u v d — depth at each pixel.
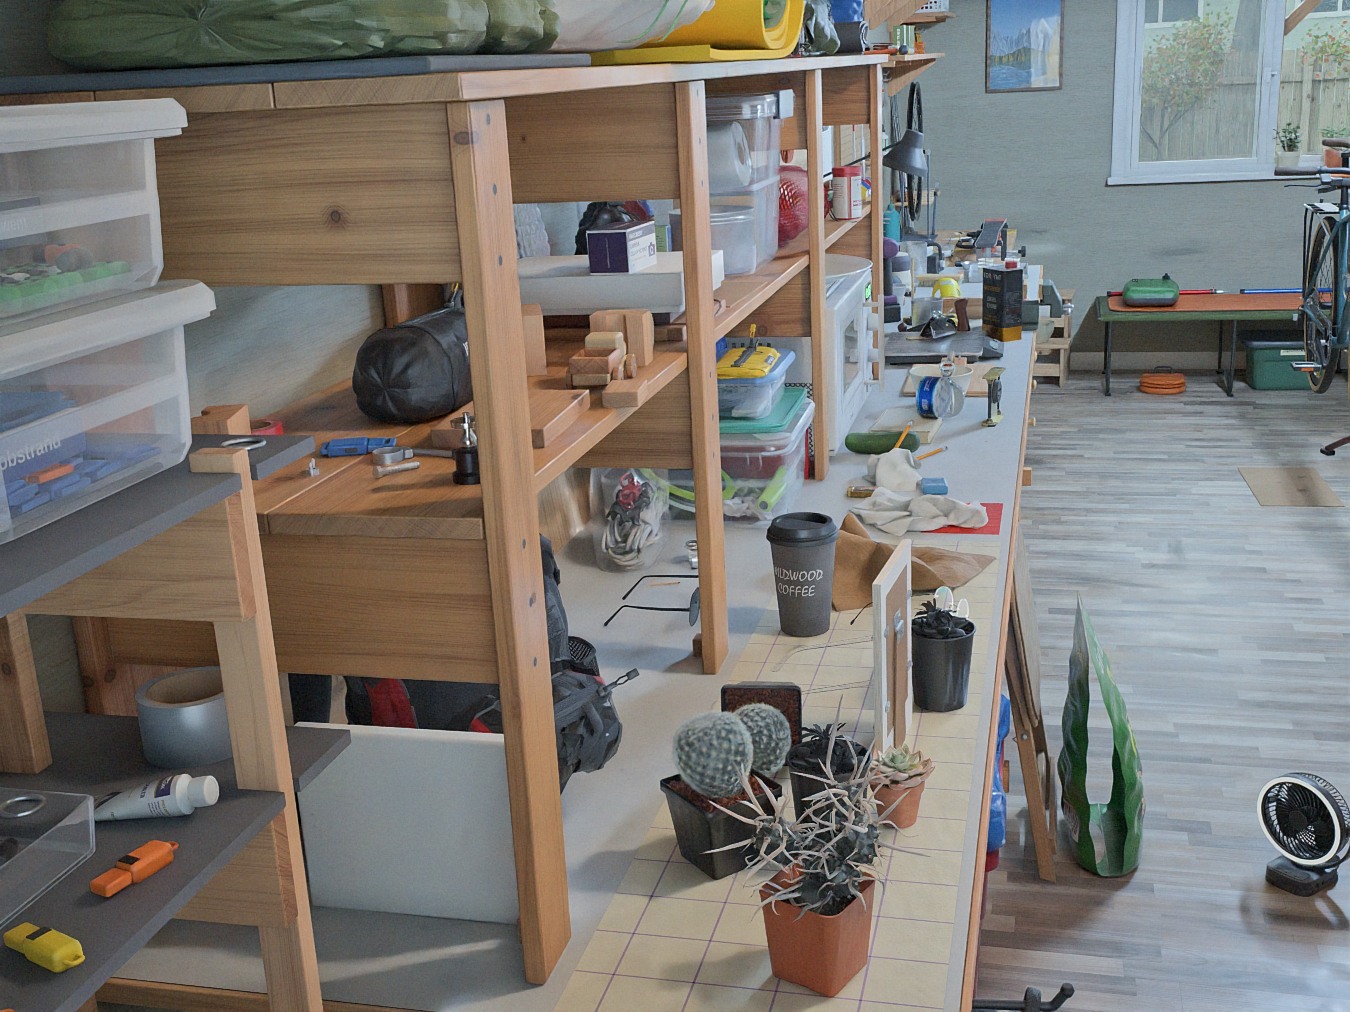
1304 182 7.821
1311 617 4.639
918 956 1.289
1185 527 5.556
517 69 1.193
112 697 1.324
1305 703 4.047
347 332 1.790
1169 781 3.659
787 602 2.004
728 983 1.265
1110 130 7.975
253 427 1.452
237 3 1.017
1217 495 5.925
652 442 1.865
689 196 1.735
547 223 2.479
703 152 1.770
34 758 1.102
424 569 1.219
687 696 1.848
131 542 0.872
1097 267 8.194
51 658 1.275
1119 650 4.462
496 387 1.132
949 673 1.742
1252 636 4.516
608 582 2.275
